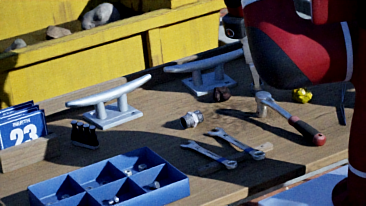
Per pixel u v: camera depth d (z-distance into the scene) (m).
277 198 2.067
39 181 2.217
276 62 1.904
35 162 2.304
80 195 2.062
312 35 1.906
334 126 2.329
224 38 4.104
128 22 3.482
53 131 2.458
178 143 2.327
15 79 3.371
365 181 1.950
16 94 3.392
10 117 2.301
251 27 1.941
